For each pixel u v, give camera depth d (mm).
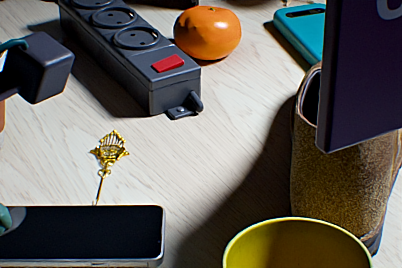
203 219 835
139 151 918
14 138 934
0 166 896
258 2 1179
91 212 825
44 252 782
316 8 1128
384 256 796
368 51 533
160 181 879
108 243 791
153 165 899
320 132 553
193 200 857
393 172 798
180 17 1049
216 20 1035
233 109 980
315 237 723
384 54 541
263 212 844
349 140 559
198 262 789
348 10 512
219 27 1033
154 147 923
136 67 966
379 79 548
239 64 1054
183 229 824
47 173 888
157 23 1132
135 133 943
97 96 998
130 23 1037
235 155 914
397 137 796
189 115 968
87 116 967
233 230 823
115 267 778
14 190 866
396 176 866
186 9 1162
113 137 936
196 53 1042
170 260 791
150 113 965
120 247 787
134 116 968
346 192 744
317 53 1040
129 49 994
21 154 912
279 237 724
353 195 745
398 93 561
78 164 900
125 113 972
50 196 859
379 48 536
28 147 922
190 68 965
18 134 940
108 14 1060
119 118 964
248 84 1020
